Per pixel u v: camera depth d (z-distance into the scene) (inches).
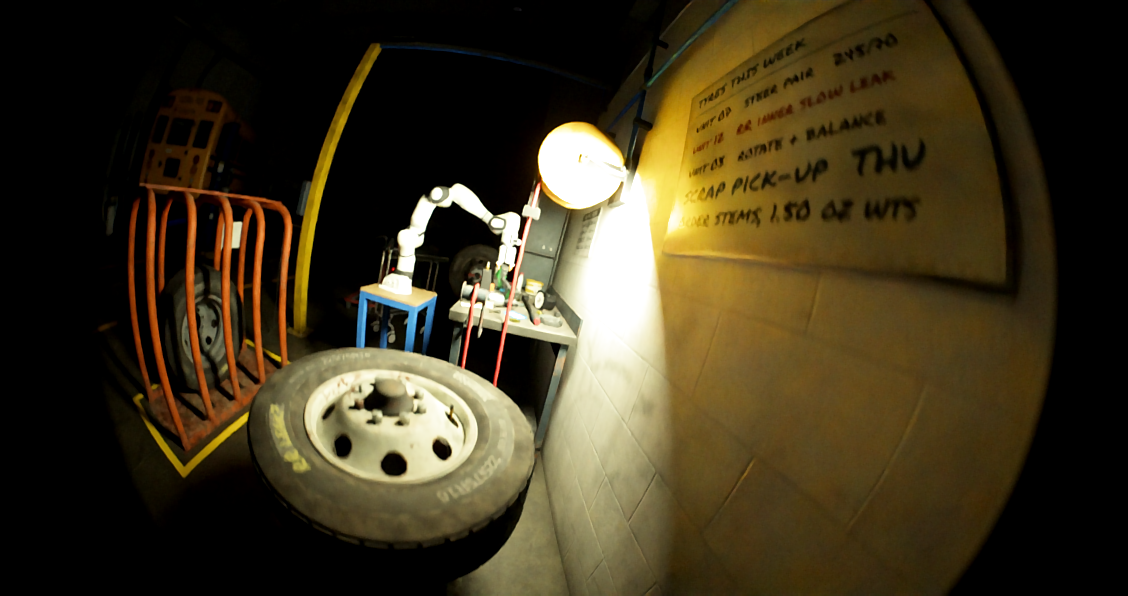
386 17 182.41
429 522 11.50
